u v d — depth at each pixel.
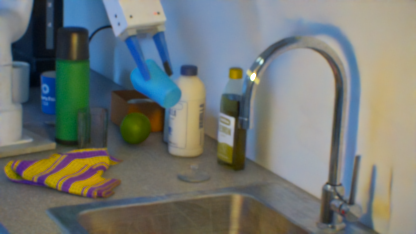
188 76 2.241
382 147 1.843
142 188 2.052
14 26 2.252
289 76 2.109
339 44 1.940
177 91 2.067
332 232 1.852
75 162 2.077
